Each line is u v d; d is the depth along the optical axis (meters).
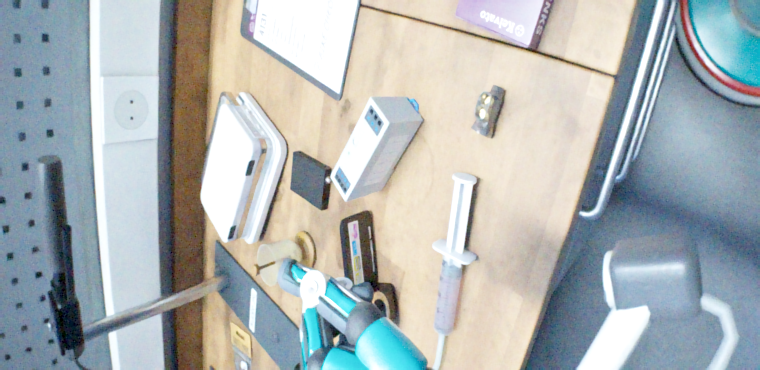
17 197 0.486
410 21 0.382
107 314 0.650
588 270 1.123
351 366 0.127
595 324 1.125
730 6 0.697
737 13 0.683
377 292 0.411
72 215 0.558
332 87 0.460
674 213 0.956
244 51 0.581
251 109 0.553
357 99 0.441
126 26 0.511
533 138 0.318
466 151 0.360
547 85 0.305
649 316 0.079
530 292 0.335
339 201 0.483
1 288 0.494
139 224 0.615
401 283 0.432
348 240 0.415
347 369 0.126
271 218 0.588
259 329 0.644
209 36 0.645
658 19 0.300
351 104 0.448
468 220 0.367
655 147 0.969
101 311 0.653
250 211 0.563
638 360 1.051
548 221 0.318
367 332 0.130
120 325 0.547
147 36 0.538
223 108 0.535
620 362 0.084
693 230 0.929
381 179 0.412
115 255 0.597
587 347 1.147
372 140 0.354
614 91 0.288
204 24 0.631
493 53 0.331
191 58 0.632
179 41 0.607
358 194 0.397
